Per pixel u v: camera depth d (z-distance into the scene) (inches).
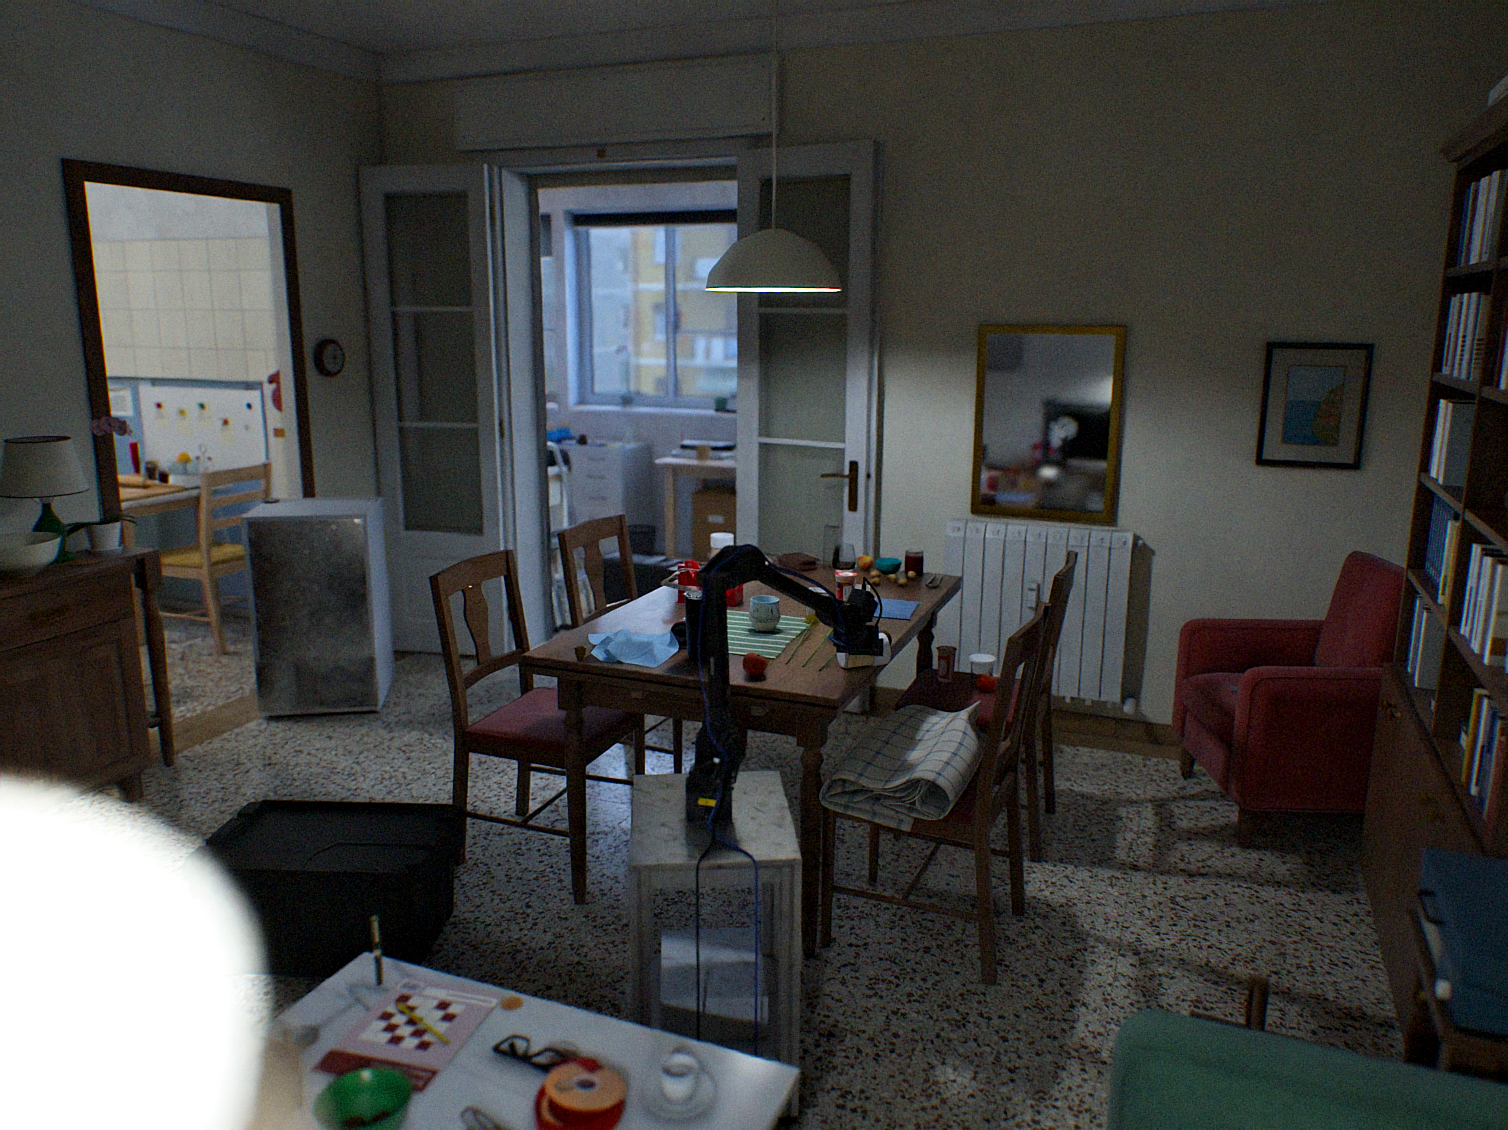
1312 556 162.50
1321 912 126.34
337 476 204.90
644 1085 70.07
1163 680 173.79
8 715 133.58
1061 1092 96.91
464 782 133.66
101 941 10.88
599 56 188.60
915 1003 109.28
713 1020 93.71
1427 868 78.07
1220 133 156.63
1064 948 118.89
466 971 114.17
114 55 157.80
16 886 10.94
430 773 162.93
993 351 173.06
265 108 182.92
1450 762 97.89
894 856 138.81
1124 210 163.14
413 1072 71.97
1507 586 88.51
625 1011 107.79
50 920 11.01
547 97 191.68
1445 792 92.89
